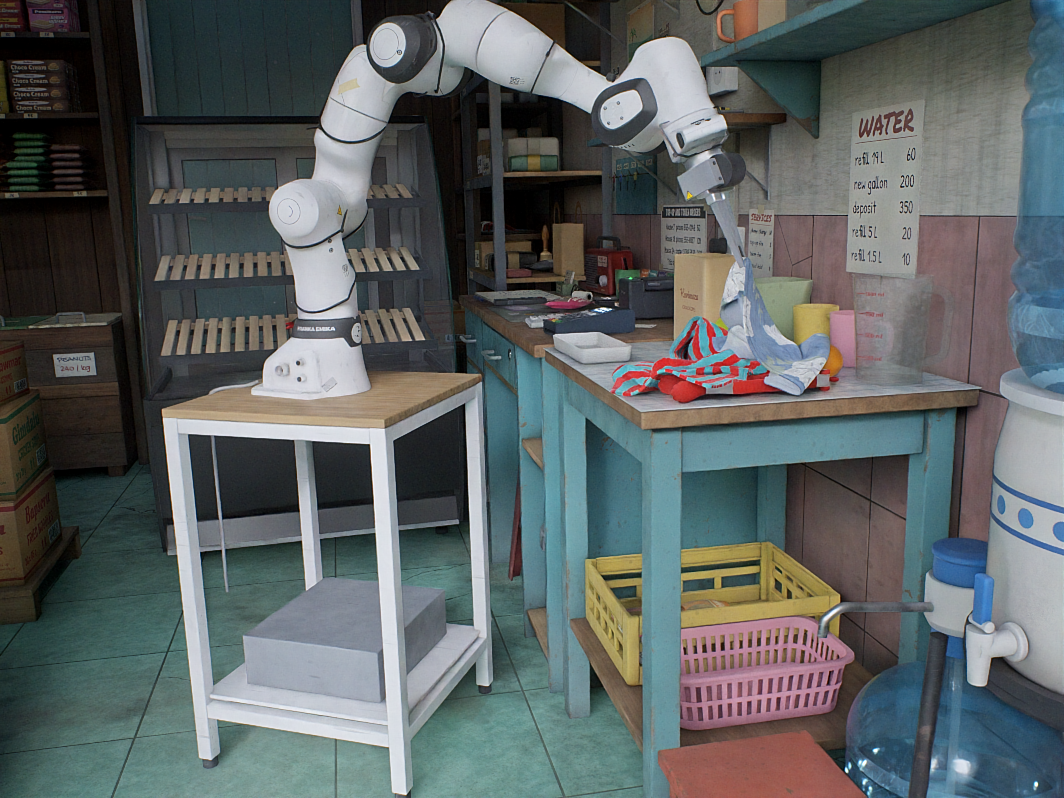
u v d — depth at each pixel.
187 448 1.727
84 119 3.857
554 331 2.018
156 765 1.857
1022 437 0.843
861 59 1.660
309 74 4.272
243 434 1.658
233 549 3.047
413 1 4.226
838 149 1.755
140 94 4.087
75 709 2.078
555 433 1.977
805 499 1.976
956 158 1.426
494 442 2.787
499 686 2.129
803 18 1.431
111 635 2.442
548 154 3.293
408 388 1.831
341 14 4.250
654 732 1.413
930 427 1.404
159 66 4.149
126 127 4.100
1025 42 1.270
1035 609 0.832
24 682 2.206
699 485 2.063
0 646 2.397
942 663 0.990
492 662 2.242
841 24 1.428
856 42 1.596
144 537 3.185
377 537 1.614
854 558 1.796
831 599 1.695
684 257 1.841
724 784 1.237
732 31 2.175
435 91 1.659
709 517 2.082
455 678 1.905
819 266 1.854
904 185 1.552
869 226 1.662
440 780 1.783
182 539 1.744
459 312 4.030
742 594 1.980
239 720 1.790
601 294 2.984
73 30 3.832
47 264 4.146
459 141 4.341
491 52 1.536
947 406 1.380
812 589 1.790
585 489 1.890
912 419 1.407
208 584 2.763
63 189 3.871
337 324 1.757
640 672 1.649
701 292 1.778
